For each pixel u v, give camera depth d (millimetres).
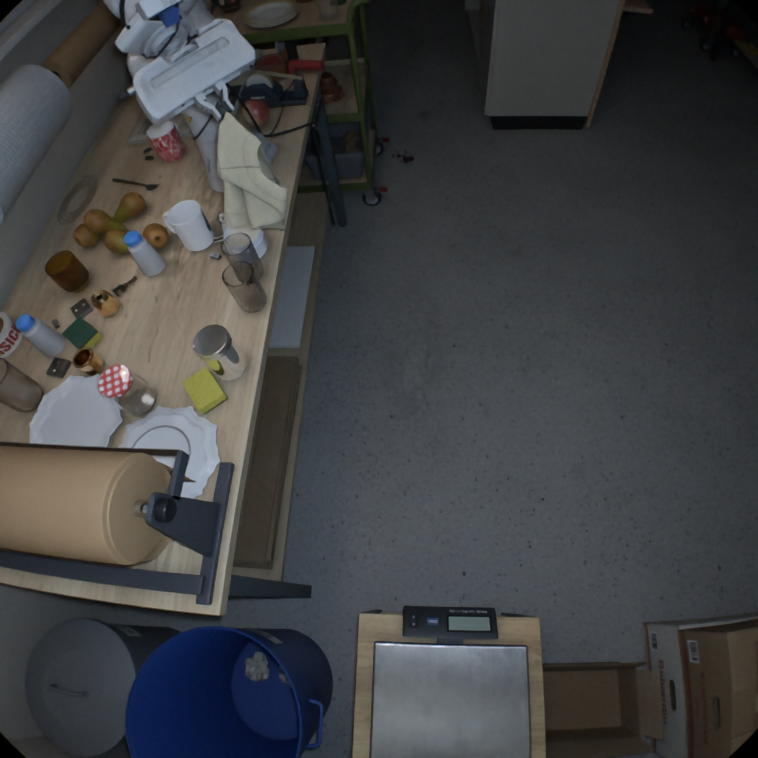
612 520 1493
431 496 1590
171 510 571
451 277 2032
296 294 1768
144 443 822
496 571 1457
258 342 923
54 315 1016
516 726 874
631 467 1569
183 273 1033
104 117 1428
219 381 888
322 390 1824
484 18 2226
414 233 2176
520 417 1696
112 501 525
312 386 1837
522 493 1566
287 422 1500
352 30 1497
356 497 1612
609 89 2636
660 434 1613
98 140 1356
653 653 1231
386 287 2039
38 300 1046
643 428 1630
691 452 1569
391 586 1465
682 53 2840
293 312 1729
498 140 2456
